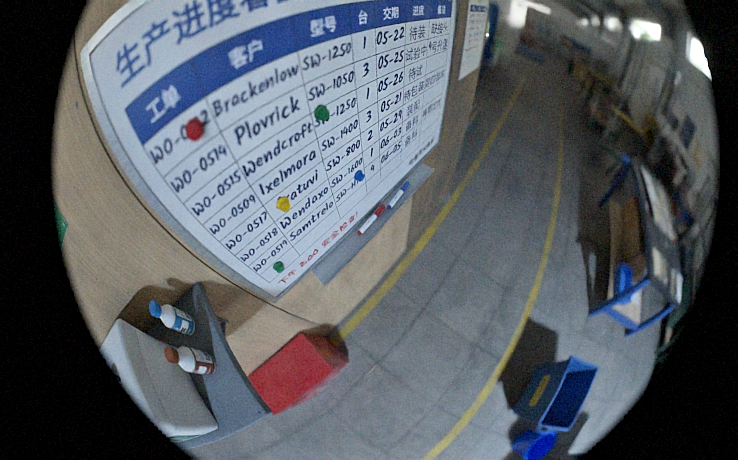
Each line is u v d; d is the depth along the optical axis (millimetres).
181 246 234
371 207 718
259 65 245
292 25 254
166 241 204
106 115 71
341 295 928
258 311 469
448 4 533
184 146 195
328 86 364
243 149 280
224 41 188
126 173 117
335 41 327
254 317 462
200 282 282
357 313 1267
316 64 322
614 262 1006
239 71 225
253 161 304
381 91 490
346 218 618
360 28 353
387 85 497
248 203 324
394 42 443
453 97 932
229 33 188
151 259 176
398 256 1452
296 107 330
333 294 844
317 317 826
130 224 136
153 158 156
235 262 337
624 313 622
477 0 698
